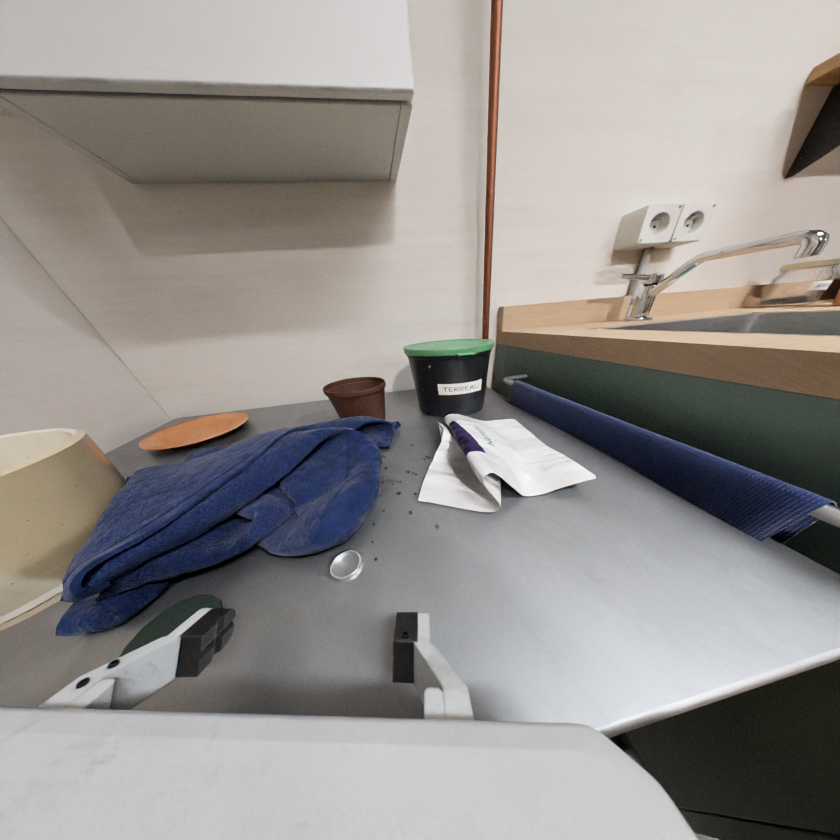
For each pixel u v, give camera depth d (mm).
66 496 143
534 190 387
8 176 289
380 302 434
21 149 281
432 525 180
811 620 112
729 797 255
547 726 60
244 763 53
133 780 50
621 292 505
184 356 425
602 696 95
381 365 497
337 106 223
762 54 350
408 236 390
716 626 112
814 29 346
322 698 101
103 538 134
